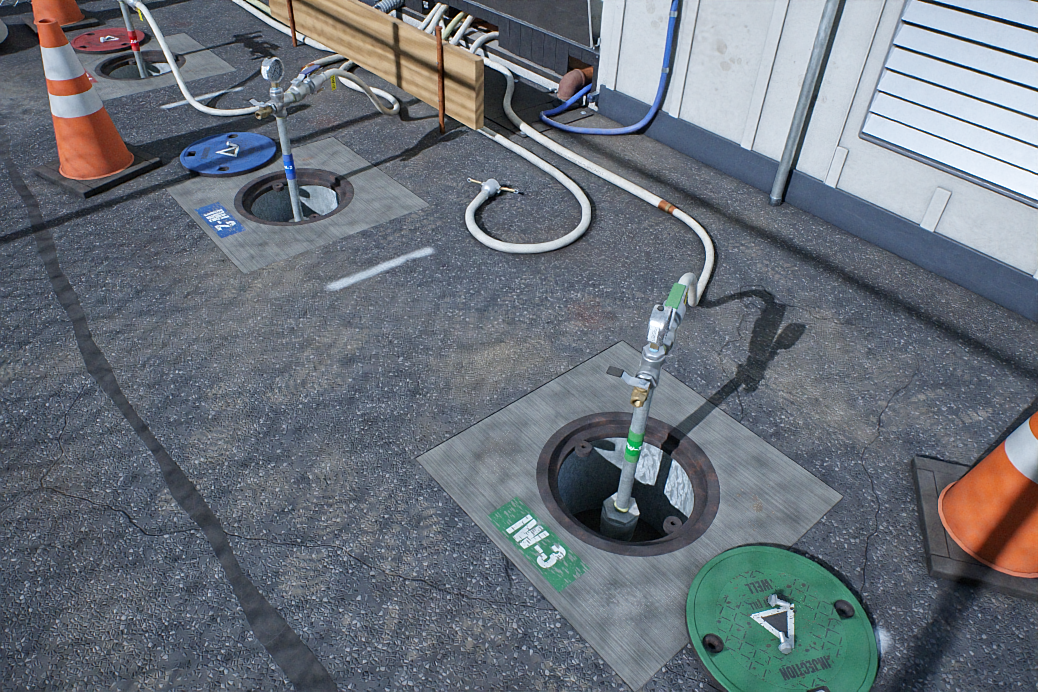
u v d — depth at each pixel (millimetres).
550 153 2502
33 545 1268
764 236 2134
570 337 1753
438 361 1672
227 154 2390
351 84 2861
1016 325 1847
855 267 2025
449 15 3655
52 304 1786
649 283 1934
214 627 1167
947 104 1819
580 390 1614
